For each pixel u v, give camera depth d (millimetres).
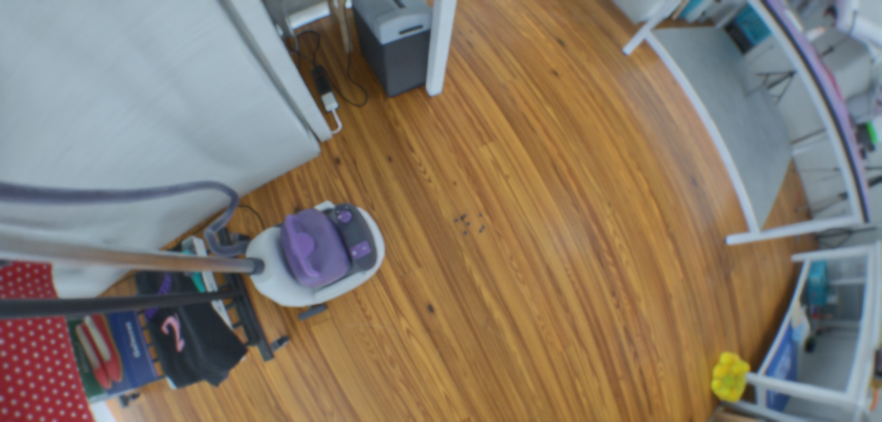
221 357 544
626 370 796
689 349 810
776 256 926
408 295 837
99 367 417
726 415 638
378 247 740
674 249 899
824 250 876
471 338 816
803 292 695
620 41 1132
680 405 754
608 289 859
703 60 893
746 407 577
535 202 911
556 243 885
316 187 893
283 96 661
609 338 822
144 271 583
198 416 695
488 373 794
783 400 555
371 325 814
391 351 800
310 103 703
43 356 209
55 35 119
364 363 788
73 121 236
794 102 961
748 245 926
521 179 925
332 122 942
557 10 1142
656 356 806
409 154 926
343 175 904
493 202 904
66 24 123
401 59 782
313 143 845
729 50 981
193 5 254
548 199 915
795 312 645
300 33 1026
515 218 897
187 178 608
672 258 891
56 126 210
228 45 361
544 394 780
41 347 213
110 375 418
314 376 770
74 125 243
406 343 807
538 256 874
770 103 767
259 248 543
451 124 955
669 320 837
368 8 618
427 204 895
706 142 1036
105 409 565
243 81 459
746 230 944
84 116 250
